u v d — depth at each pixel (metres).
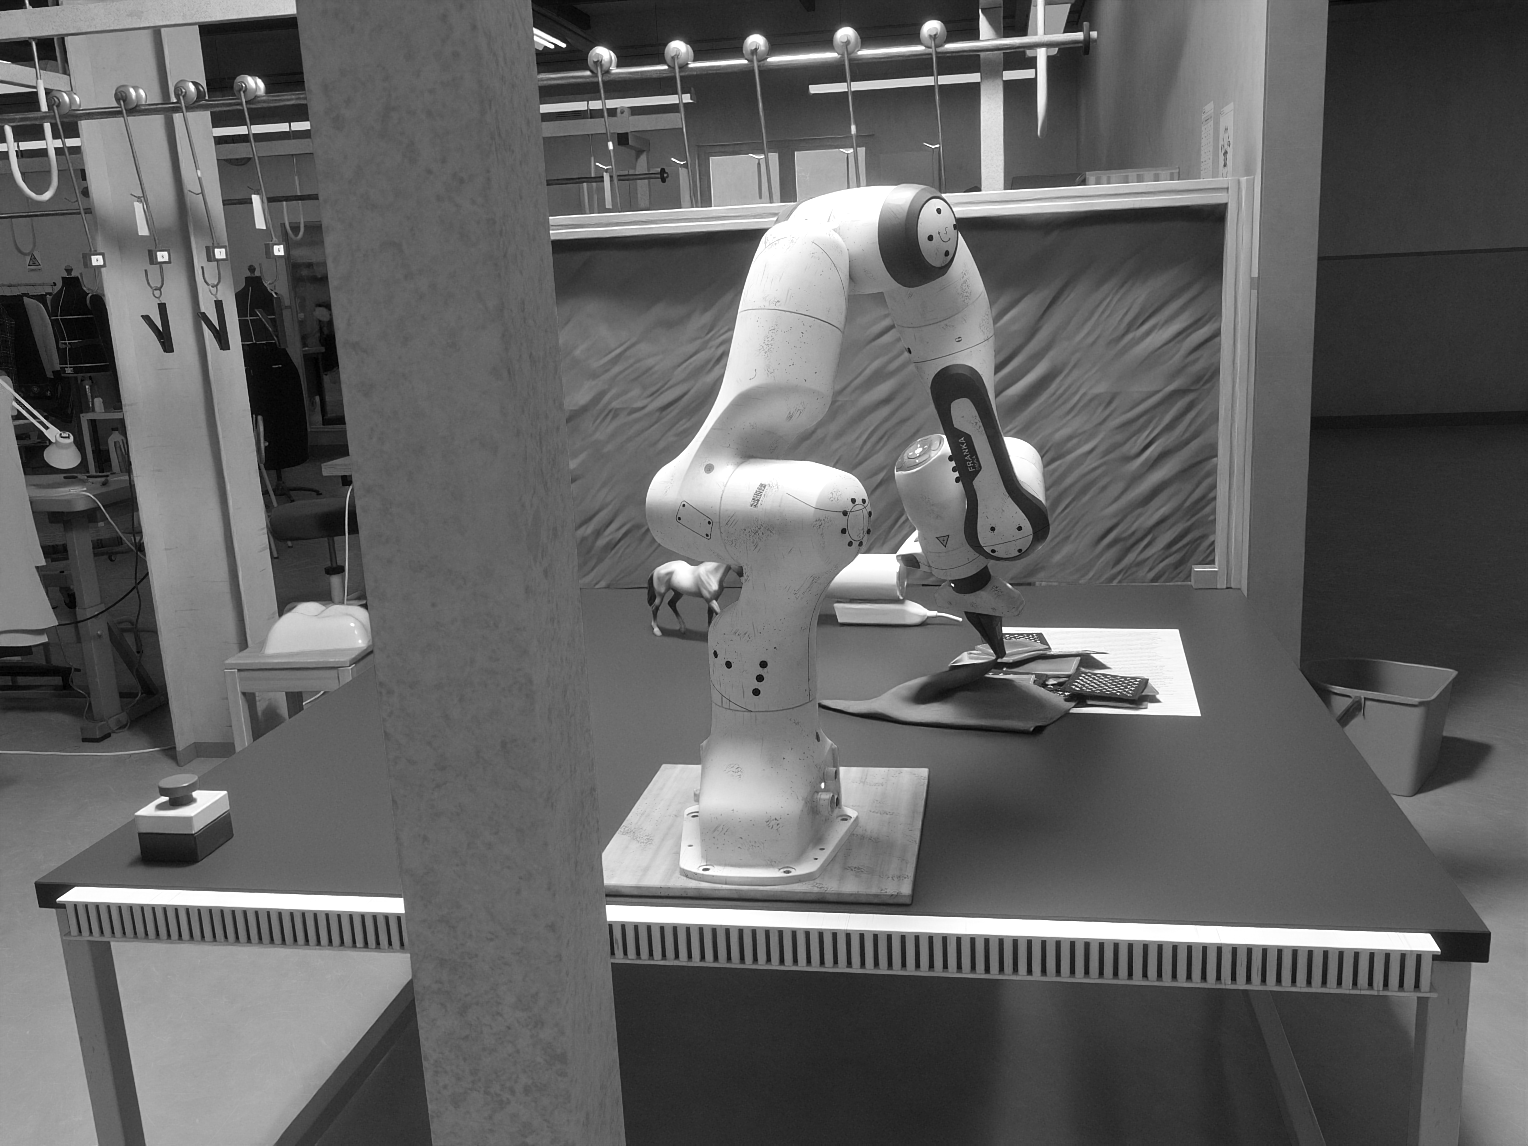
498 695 0.386
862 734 1.698
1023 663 1.901
